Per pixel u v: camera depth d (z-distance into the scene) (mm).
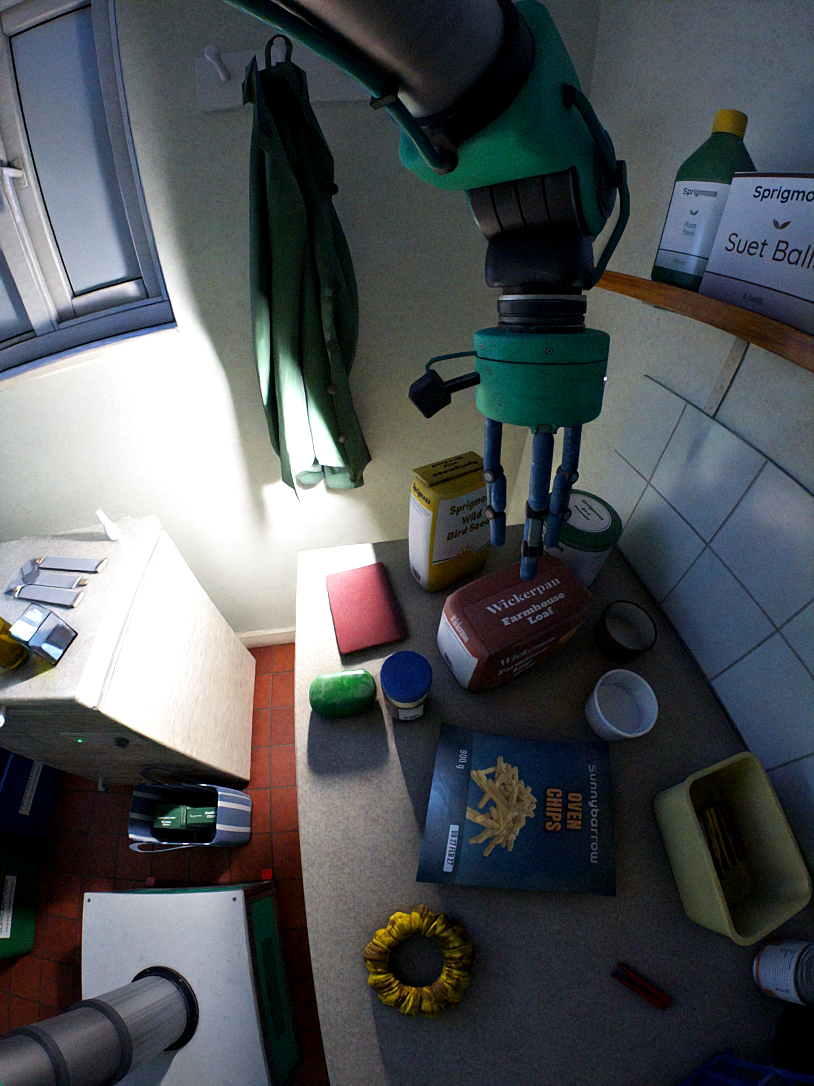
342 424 637
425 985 208
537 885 252
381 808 332
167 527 899
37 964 430
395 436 879
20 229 368
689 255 259
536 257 172
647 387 494
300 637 482
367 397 787
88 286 529
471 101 83
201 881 772
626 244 457
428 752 380
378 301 638
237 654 1154
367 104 376
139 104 278
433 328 702
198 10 201
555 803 288
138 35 197
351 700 394
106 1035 203
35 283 451
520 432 948
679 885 251
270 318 500
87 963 379
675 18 184
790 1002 133
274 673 1331
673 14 182
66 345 566
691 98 241
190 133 340
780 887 203
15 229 362
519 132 92
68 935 535
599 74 344
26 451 611
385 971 206
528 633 376
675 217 253
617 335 542
